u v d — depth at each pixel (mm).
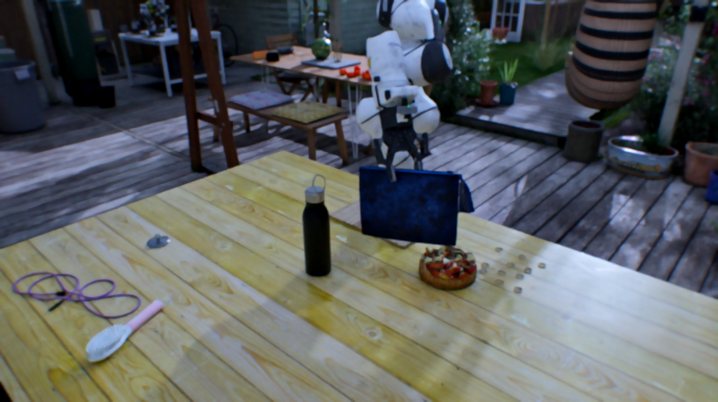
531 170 4332
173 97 6714
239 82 7469
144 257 1469
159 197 1837
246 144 4991
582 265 1407
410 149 1197
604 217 3535
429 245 1513
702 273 2901
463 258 1351
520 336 1148
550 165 4412
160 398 997
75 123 5707
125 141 5117
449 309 1239
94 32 7783
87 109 6223
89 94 6321
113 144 5039
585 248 3197
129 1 8519
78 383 1034
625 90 4444
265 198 1820
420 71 1197
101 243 1544
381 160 1152
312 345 1130
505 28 10394
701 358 1077
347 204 1769
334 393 1005
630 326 1174
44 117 5603
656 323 1182
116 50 8594
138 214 1717
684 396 985
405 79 1159
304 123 4094
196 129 4150
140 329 1184
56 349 1125
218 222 1659
